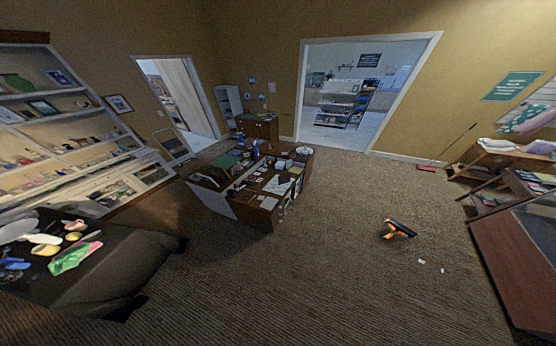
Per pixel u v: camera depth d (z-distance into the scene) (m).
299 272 1.614
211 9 2.545
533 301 1.181
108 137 2.115
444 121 2.454
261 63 2.871
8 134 1.551
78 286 1.017
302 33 2.325
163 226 2.087
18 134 1.490
